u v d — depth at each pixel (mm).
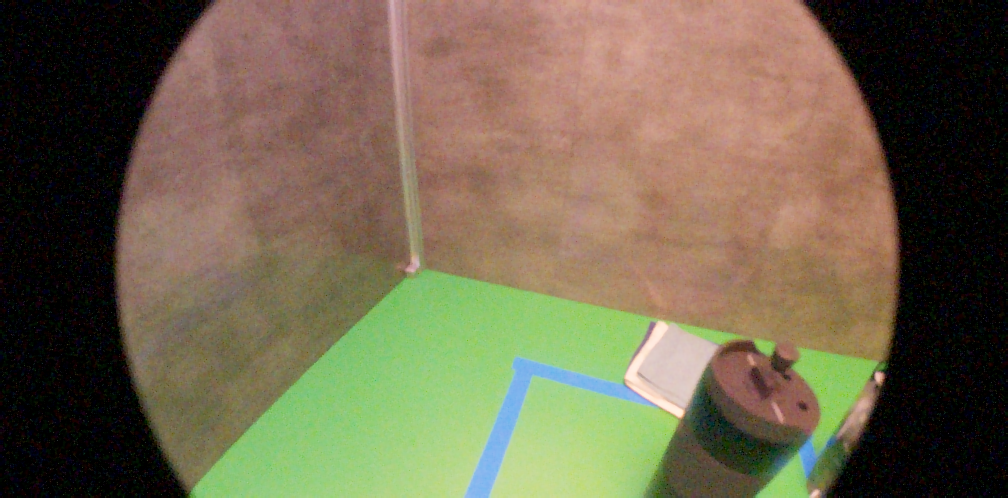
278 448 319
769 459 163
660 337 474
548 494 300
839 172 360
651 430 361
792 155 373
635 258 498
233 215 287
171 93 208
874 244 377
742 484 179
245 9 245
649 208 459
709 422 185
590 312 540
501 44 419
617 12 365
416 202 562
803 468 309
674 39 360
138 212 205
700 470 195
